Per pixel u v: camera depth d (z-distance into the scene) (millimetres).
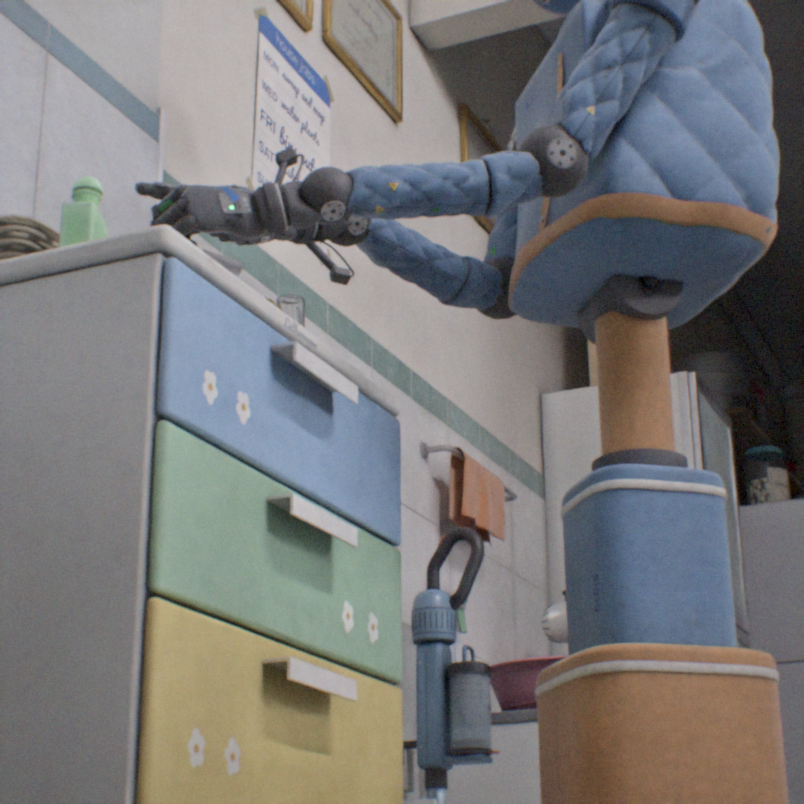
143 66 2543
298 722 1709
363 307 3219
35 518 1577
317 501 1847
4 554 1579
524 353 4149
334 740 1781
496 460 3810
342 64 3314
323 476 1860
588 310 2196
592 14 2161
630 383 2091
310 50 3172
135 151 2464
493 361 3911
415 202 1945
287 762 1673
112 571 1517
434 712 2944
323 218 1931
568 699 1914
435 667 2973
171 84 2625
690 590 1951
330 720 1779
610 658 1867
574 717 1892
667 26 2034
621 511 1971
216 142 2740
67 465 1582
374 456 2004
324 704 1772
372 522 1968
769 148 2113
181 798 1475
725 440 4305
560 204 2102
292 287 2922
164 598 1545
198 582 1563
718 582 1968
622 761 1822
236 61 2860
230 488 1651
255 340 1754
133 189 2441
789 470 5896
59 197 2251
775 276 6618
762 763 1858
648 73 2042
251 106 2888
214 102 2756
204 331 1651
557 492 4100
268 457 1740
